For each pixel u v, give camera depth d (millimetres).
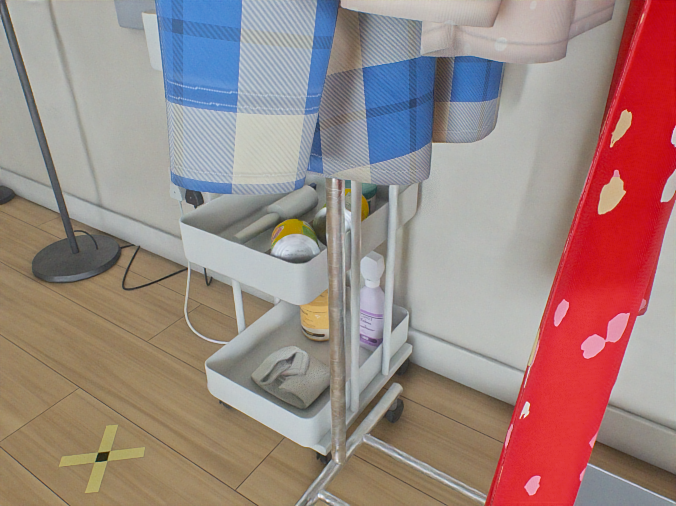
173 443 1124
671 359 966
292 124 350
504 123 950
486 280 1111
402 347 1230
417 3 269
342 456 958
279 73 331
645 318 960
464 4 274
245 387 1126
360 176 473
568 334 339
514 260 1055
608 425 1081
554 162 930
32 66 1708
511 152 965
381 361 1151
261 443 1121
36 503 1012
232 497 1018
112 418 1182
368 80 438
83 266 1655
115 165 1688
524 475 399
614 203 300
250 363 1186
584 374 362
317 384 1085
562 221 968
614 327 349
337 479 1048
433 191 1089
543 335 316
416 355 1295
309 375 1094
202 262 922
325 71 352
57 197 1609
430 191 1093
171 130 341
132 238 1794
